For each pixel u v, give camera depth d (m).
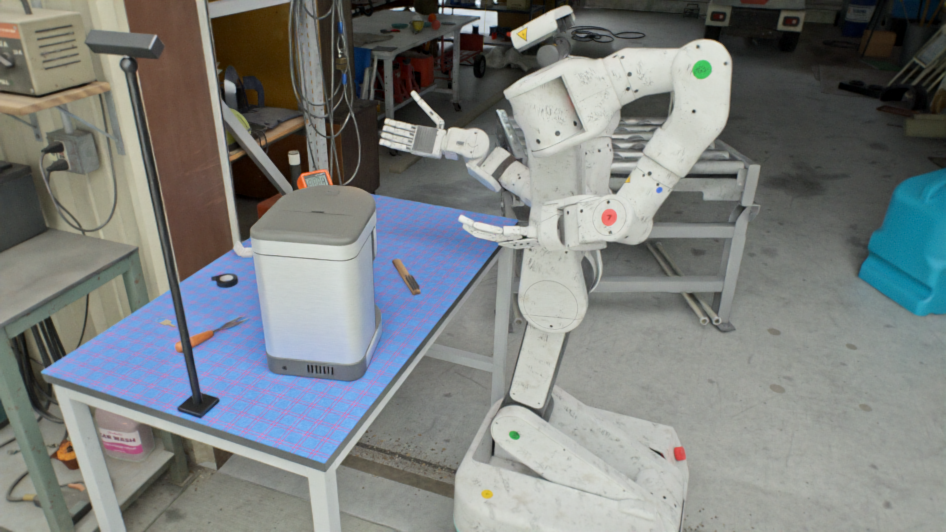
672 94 1.220
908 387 2.814
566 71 1.154
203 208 2.022
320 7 3.693
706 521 2.182
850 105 6.815
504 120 3.323
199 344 1.618
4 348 1.574
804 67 8.386
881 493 2.301
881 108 6.720
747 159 2.865
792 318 3.268
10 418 1.656
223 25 3.921
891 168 5.184
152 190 1.185
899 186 3.377
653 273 3.639
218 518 2.155
